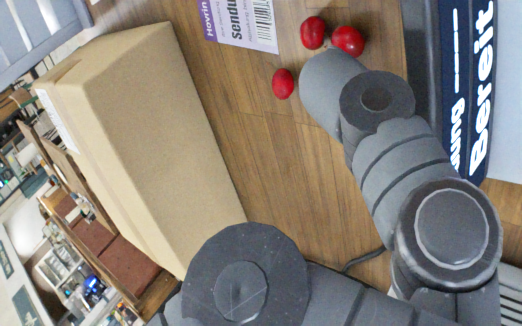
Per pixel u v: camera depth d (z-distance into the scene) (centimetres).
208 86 43.2
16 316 440.8
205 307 6.5
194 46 40.2
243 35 34.3
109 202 55.3
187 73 43.4
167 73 41.1
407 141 11.4
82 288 793.8
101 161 43.0
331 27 27.8
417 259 9.0
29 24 46.5
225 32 35.6
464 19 13.7
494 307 7.9
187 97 44.2
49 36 49.8
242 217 56.9
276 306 6.1
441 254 8.6
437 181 10.0
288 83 32.4
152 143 40.8
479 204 9.2
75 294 778.0
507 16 16.1
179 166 44.6
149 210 41.7
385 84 13.0
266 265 6.6
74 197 257.6
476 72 15.9
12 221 679.8
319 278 6.5
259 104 39.3
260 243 6.9
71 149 52.2
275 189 47.5
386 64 26.6
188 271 7.0
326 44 29.1
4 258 555.9
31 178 744.5
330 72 14.3
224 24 35.0
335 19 27.1
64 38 52.1
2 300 474.2
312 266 6.8
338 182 38.7
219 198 51.9
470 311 7.7
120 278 259.5
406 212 9.8
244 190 53.1
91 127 37.4
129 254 276.7
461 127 16.5
